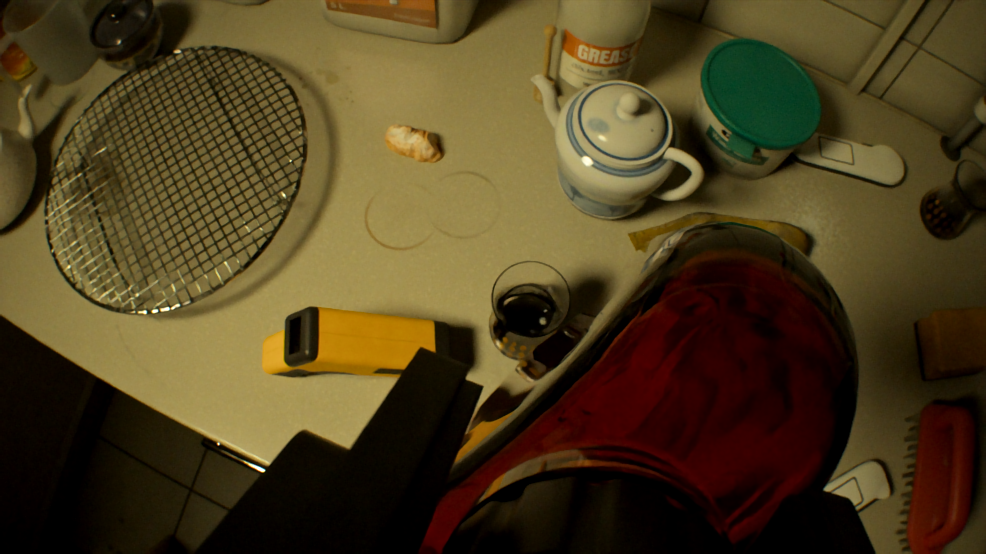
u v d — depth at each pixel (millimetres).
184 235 614
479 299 592
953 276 602
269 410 554
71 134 616
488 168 640
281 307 588
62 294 590
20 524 1128
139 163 645
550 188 633
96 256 558
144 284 595
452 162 643
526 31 704
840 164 628
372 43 698
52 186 587
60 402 1238
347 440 546
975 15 498
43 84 692
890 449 536
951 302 591
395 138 634
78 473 1343
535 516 50
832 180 642
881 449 537
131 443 1378
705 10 692
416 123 659
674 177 639
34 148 656
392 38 700
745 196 633
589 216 623
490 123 659
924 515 477
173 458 1370
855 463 533
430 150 629
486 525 54
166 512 1323
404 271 602
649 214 624
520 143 651
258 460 538
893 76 641
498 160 644
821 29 637
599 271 603
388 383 564
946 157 660
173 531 1307
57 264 558
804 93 582
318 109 666
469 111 664
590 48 581
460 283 598
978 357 525
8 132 587
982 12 489
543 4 720
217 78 684
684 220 620
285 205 626
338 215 622
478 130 656
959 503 435
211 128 659
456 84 677
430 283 598
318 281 598
